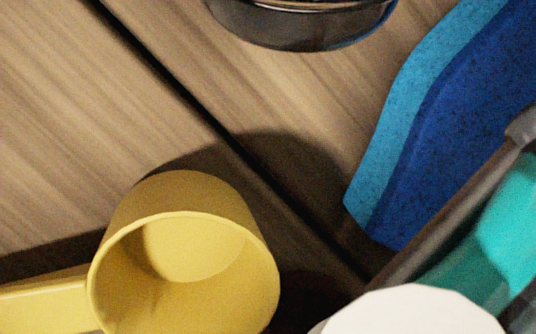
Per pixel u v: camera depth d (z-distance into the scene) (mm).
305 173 315
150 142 294
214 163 303
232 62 291
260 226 318
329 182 319
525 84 290
